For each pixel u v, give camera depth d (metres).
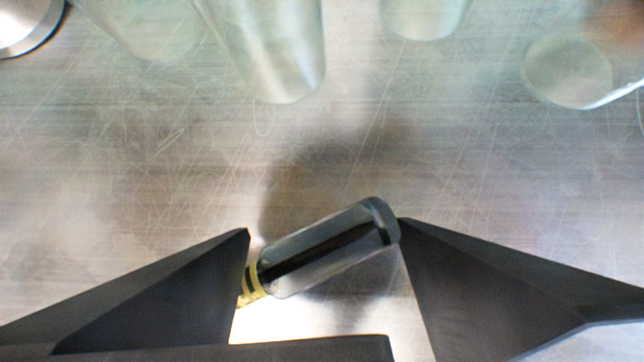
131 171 0.161
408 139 0.155
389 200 0.147
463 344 0.073
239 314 0.139
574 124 0.150
